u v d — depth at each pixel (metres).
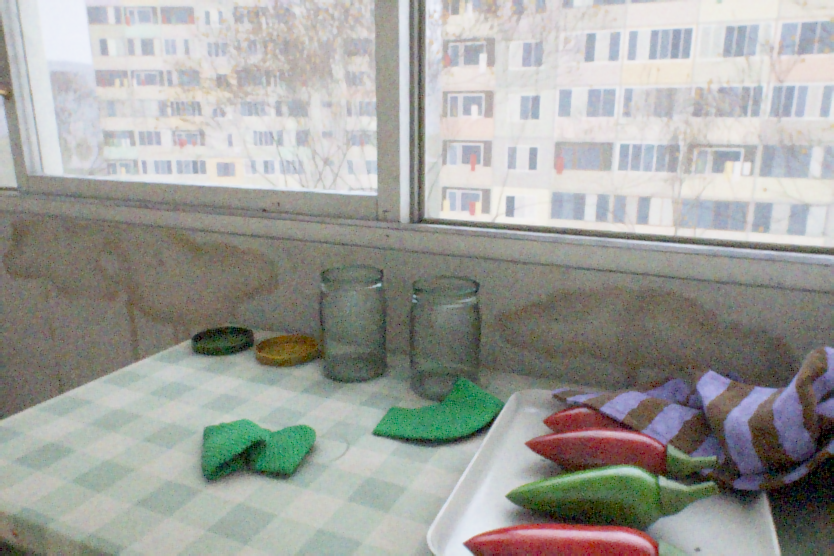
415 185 0.852
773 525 0.455
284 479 0.554
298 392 0.728
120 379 0.764
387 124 0.806
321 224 0.876
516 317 0.776
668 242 0.740
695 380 0.585
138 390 0.733
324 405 0.696
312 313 0.910
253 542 0.472
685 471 0.523
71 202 1.087
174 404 0.698
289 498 0.526
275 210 0.914
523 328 0.775
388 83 0.792
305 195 0.886
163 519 0.499
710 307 0.677
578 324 0.744
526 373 0.788
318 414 0.675
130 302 1.071
